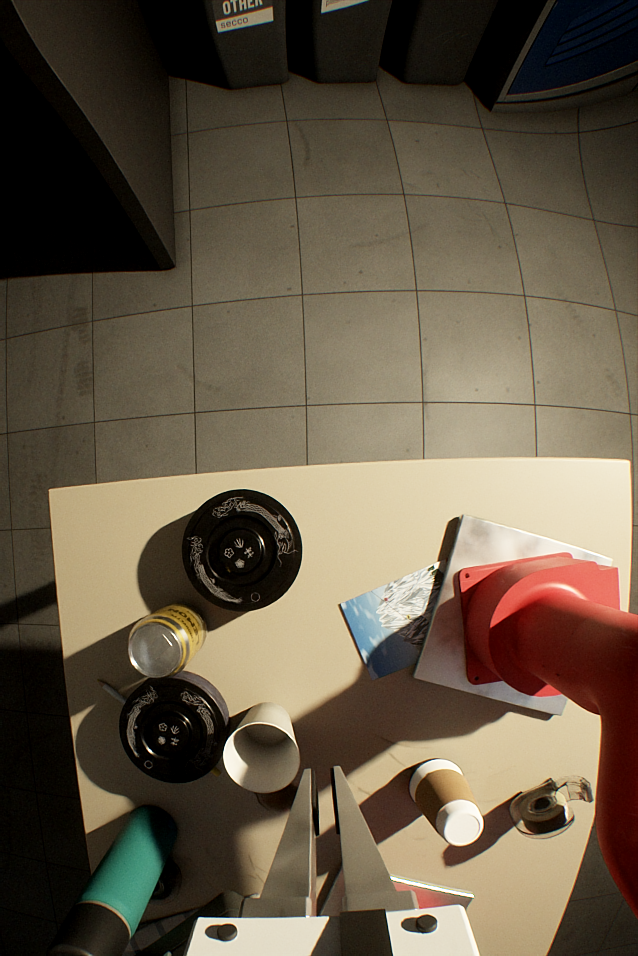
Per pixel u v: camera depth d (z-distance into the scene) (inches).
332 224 42.45
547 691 15.74
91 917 16.41
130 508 22.09
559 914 19.82
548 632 13.19
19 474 55.07
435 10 28.19
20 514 55.83
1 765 62.53
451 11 28.21
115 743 24.24
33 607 57.32
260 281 45.26
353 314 43.69
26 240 50.32
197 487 21.19
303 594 20.80
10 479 55.46
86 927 15.91
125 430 51.17
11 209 50.10
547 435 40.92
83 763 24.92
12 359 53.07
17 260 50.99
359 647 20.46
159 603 22.47
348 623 20.52
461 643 19.02
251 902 5.74
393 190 40.14
